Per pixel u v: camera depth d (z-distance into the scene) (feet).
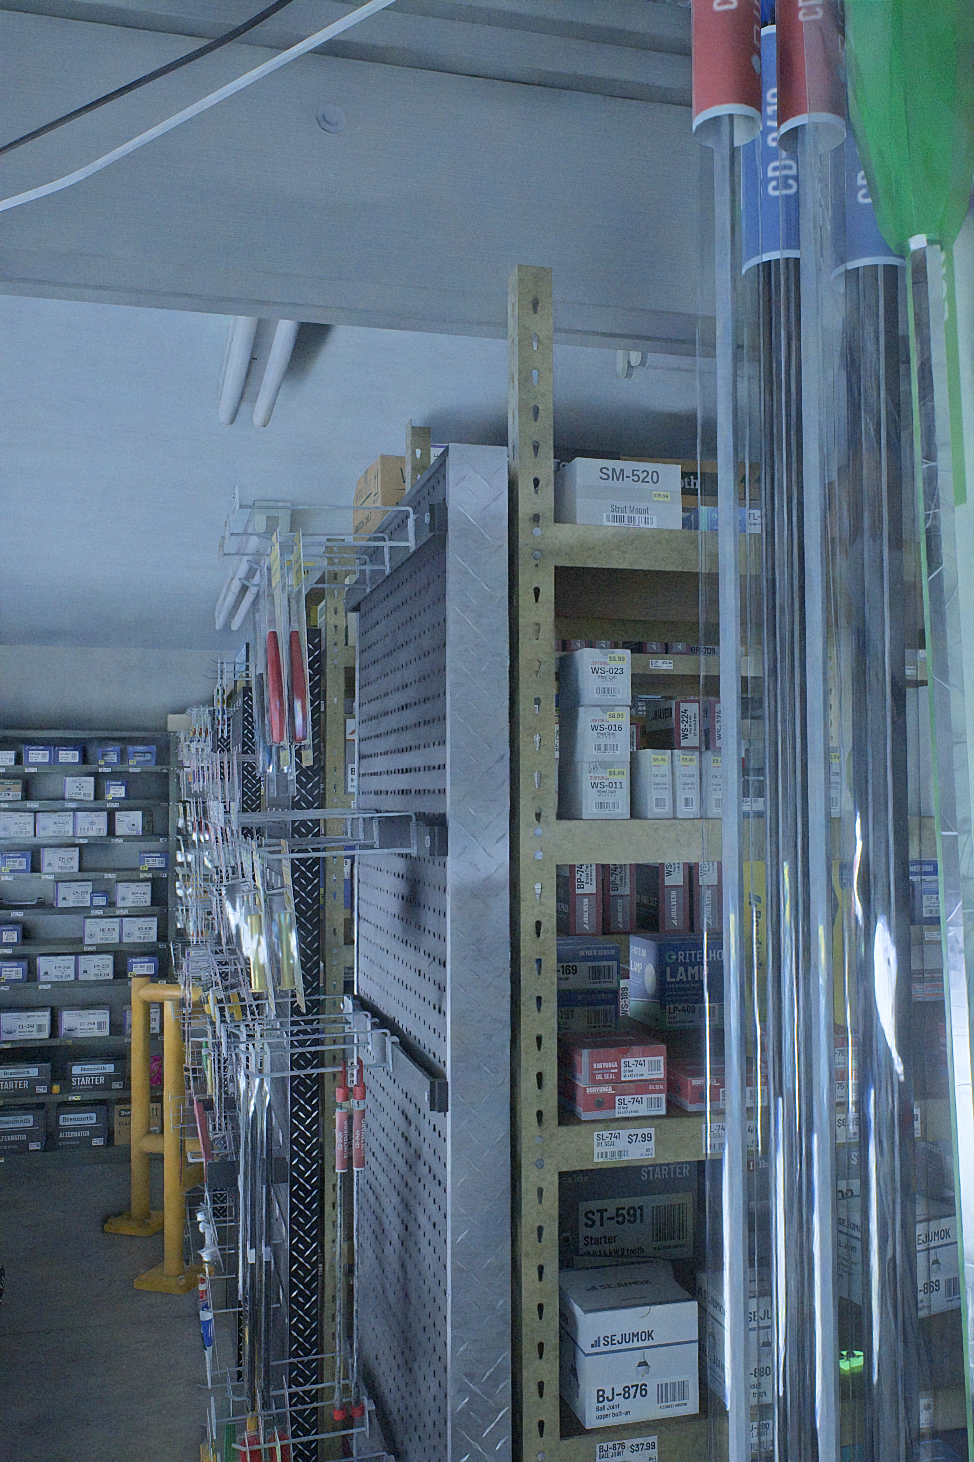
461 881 4.261
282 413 10.265
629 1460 4.316
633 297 5.079
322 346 8.742
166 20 4.614
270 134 4.746
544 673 4.384
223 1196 18.655
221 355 8.913
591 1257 5.461
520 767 4.345
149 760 22.132
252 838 13.778
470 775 4.290
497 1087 4.255
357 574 6.234
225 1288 16.062
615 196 5.083
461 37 4.851
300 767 9.016
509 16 4.832
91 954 21.864
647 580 5.404
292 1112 8.873
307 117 4.785
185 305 5.022
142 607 20.716
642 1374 4.394
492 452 4.371
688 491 10.678
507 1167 4.249
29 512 13.796
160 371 9.244
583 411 10.238
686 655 9.819
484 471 4.360
